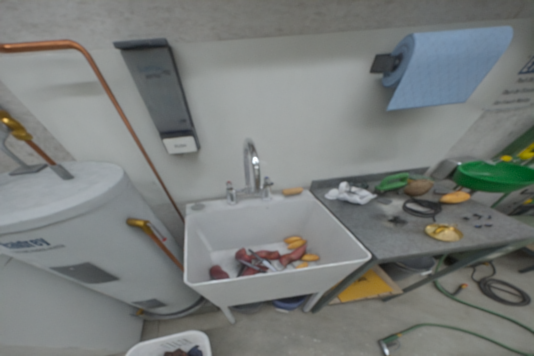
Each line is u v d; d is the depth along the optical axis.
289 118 0.647
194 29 0.449
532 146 0.764
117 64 0.477
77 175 0.503
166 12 0.422
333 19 0.467
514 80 0.648
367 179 0.864
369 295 1.110
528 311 1.227
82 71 0.479
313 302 1.069
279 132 0.683
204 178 0.803
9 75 0.467
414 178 0.821
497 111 0.739
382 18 0.478
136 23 0.429
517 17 0.513
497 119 0.769
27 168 0.541
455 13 0.489
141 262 0.653
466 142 0.845
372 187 0.847
